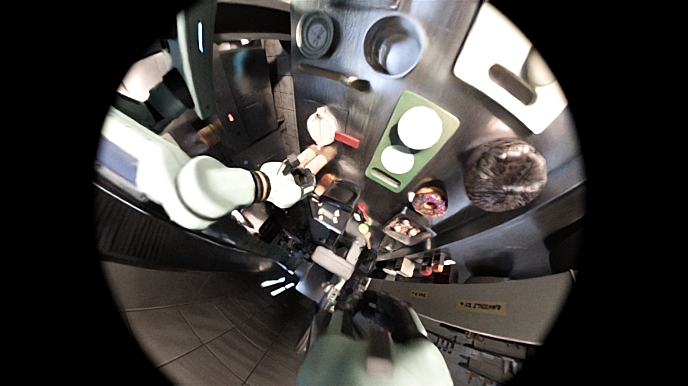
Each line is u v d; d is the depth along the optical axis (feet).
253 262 9.995
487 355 2.034
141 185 0.191
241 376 1.669
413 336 0.224
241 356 2.400
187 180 0.274
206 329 2.402
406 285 1.281
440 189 0.909
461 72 0.337
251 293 7.434
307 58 0.654
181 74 0.534
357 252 3.849
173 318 1.690
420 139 0.686
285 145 6.116
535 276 0.615
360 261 7.904
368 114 0.835
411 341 0.199
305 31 0.472
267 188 0.650
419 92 0.556
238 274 4.832
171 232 3.043
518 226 0.570
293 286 16.959
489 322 0.320
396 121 0.743
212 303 3.806
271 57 2.653
